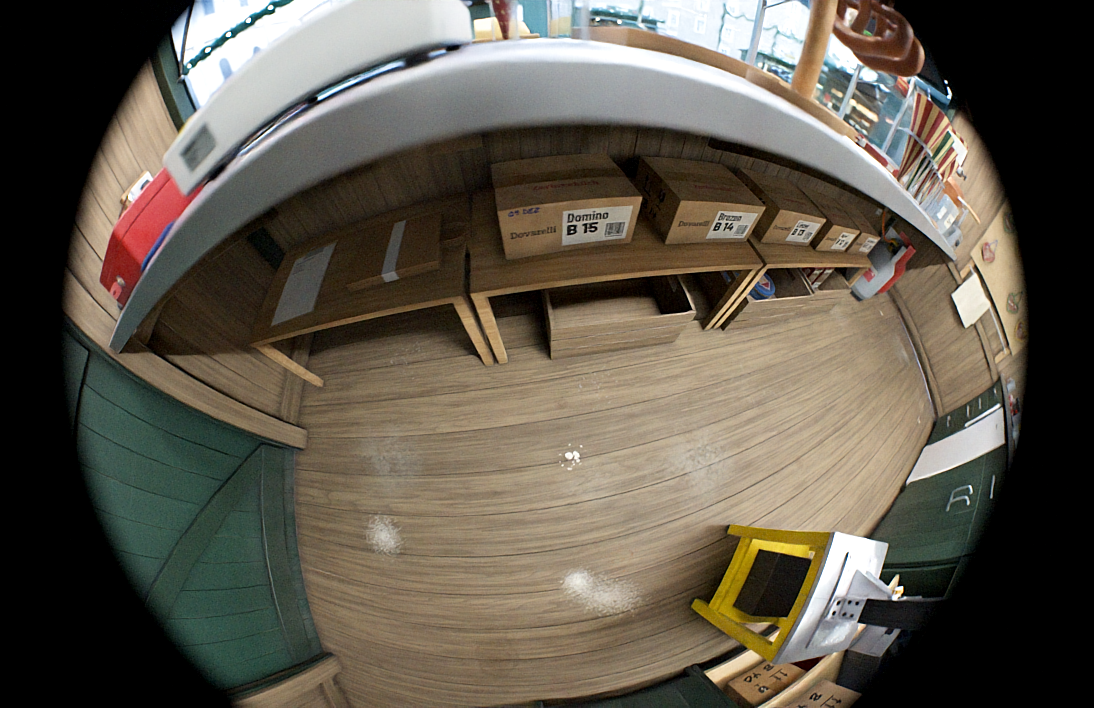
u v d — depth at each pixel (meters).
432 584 0.602
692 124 0.115
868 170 0.108
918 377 0.757
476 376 0.959
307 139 0.083
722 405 0.872
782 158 0.434
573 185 0.574
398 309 0.612
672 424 0.854
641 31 0.189
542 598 0.592
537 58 0.083
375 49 0.090
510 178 0.597
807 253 0.705
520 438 0.853
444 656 0.451
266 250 0.698
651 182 0.658
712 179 0.623
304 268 0.705
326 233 0.797
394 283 0.643
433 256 0.640
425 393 0.929
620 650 0.468
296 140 0.080
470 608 0.566
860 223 0.645
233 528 0.333
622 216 0.602
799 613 0.184
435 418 0.885
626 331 0.865
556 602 0.584
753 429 0.816
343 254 0.721
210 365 0.438
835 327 1.014
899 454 0.571
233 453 0.462
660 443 0.825
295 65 0.070
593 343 0.904
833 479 0.647
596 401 0.906
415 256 0.645
